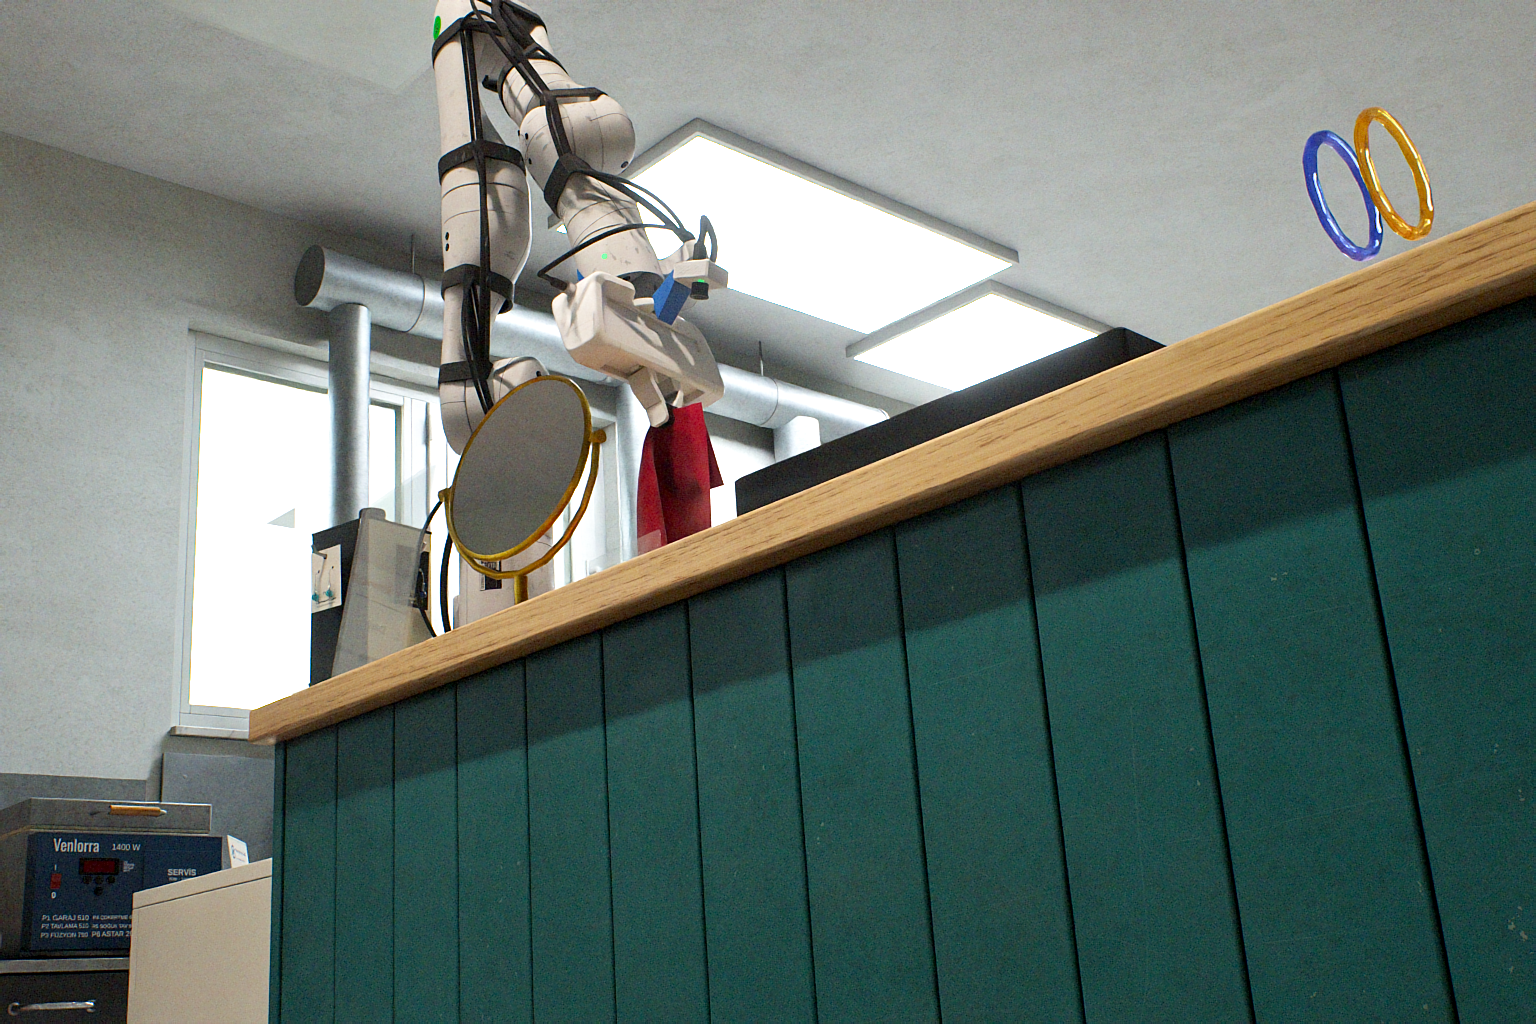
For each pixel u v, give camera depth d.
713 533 1.044
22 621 3.404
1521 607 0.681
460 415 1.590
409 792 1.309
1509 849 0.669
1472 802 0.683
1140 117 3.936
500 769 1.219
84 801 2.969
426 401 4.340
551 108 1.470
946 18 3.491
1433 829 0.693
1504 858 0.670
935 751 0.906
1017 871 0.851
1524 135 4.146
